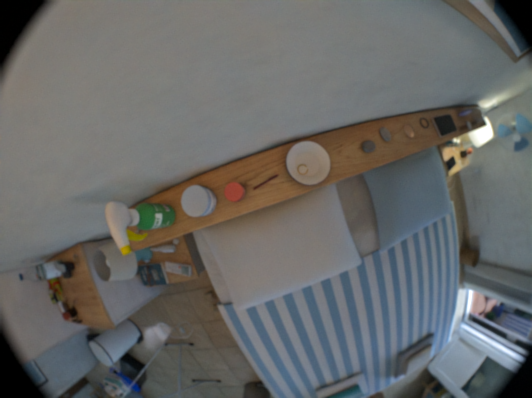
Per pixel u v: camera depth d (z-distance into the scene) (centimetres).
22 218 10.8
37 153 7.2
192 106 17.0
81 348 91.0
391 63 16.8
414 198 70.2
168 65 10.2
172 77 11.7
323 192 73.1
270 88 18.9
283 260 70.0
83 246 51.9
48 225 20.6
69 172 13.9
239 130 27.3
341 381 74.1
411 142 40.1
